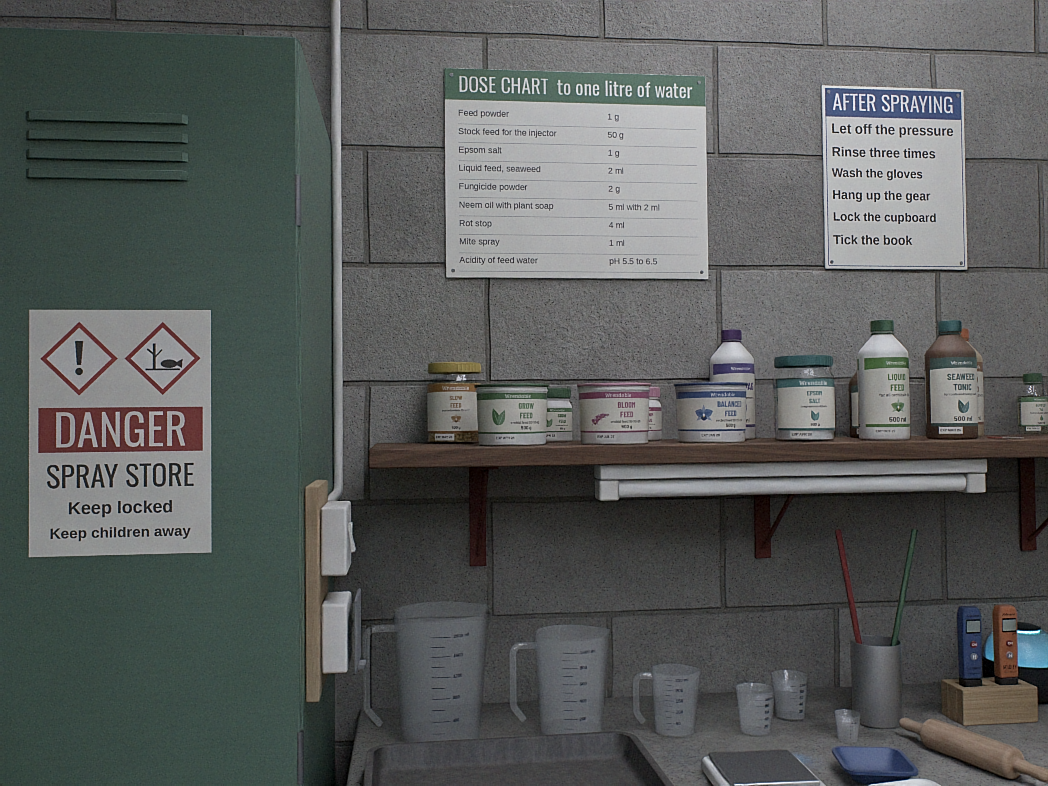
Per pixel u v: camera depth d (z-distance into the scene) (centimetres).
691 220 162.7
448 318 158.0
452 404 146.7
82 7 152.5
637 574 160.5
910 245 167.1
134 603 105.7
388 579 155.7
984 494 168.0
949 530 167.1
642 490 135.7
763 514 162.3
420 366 157.2
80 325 105.8
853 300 166.1
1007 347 169.2
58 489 105.0
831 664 164.0
